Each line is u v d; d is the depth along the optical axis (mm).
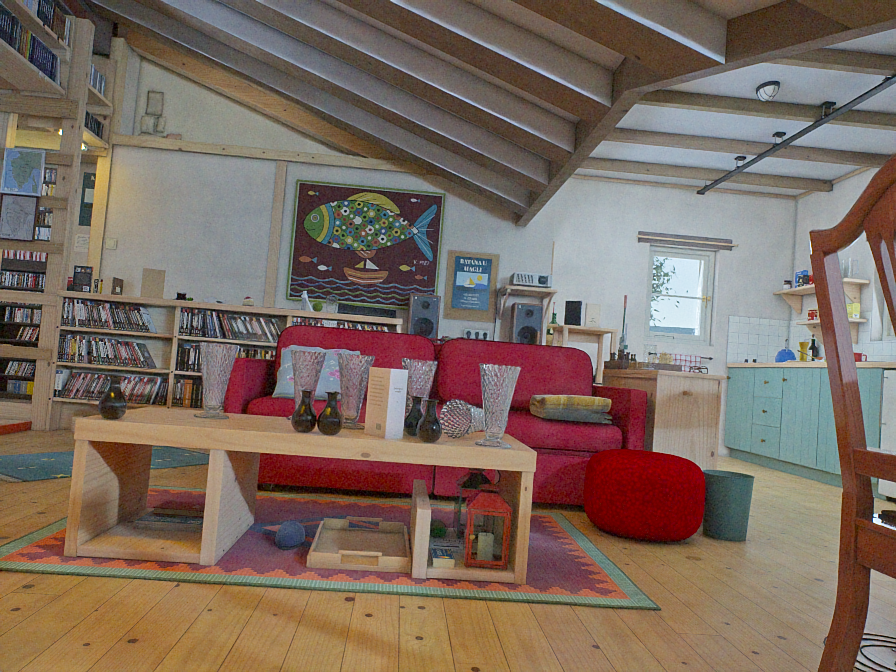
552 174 4233
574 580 2110
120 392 2023
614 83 3018
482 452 2028
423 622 1681
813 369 5254
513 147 4339
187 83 5842
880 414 4432
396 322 4759
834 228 1057
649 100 4568
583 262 6603
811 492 4557
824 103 4572
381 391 2120
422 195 5549
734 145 5372
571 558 2367
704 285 6791
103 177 5400
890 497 4619
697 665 1551
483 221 5588
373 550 2231
